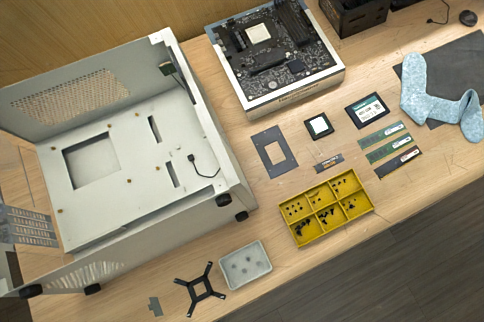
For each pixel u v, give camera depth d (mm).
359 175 801
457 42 932
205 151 779
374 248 1618
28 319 1468
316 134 820
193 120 803
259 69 800
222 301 703
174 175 781
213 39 835
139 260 683
